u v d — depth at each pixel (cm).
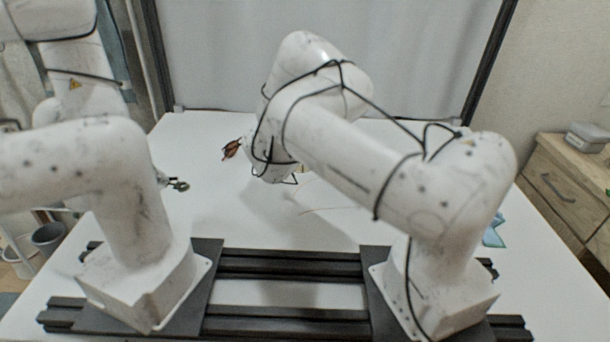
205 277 50.5
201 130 97.1
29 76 117.4
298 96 35.6
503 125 118.1
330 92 38.5
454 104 109.2
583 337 49.7
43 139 30.0
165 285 42.1
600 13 94.3
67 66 41.8
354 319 46.9
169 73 99.8
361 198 31.9
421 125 106.4
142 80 117.5
